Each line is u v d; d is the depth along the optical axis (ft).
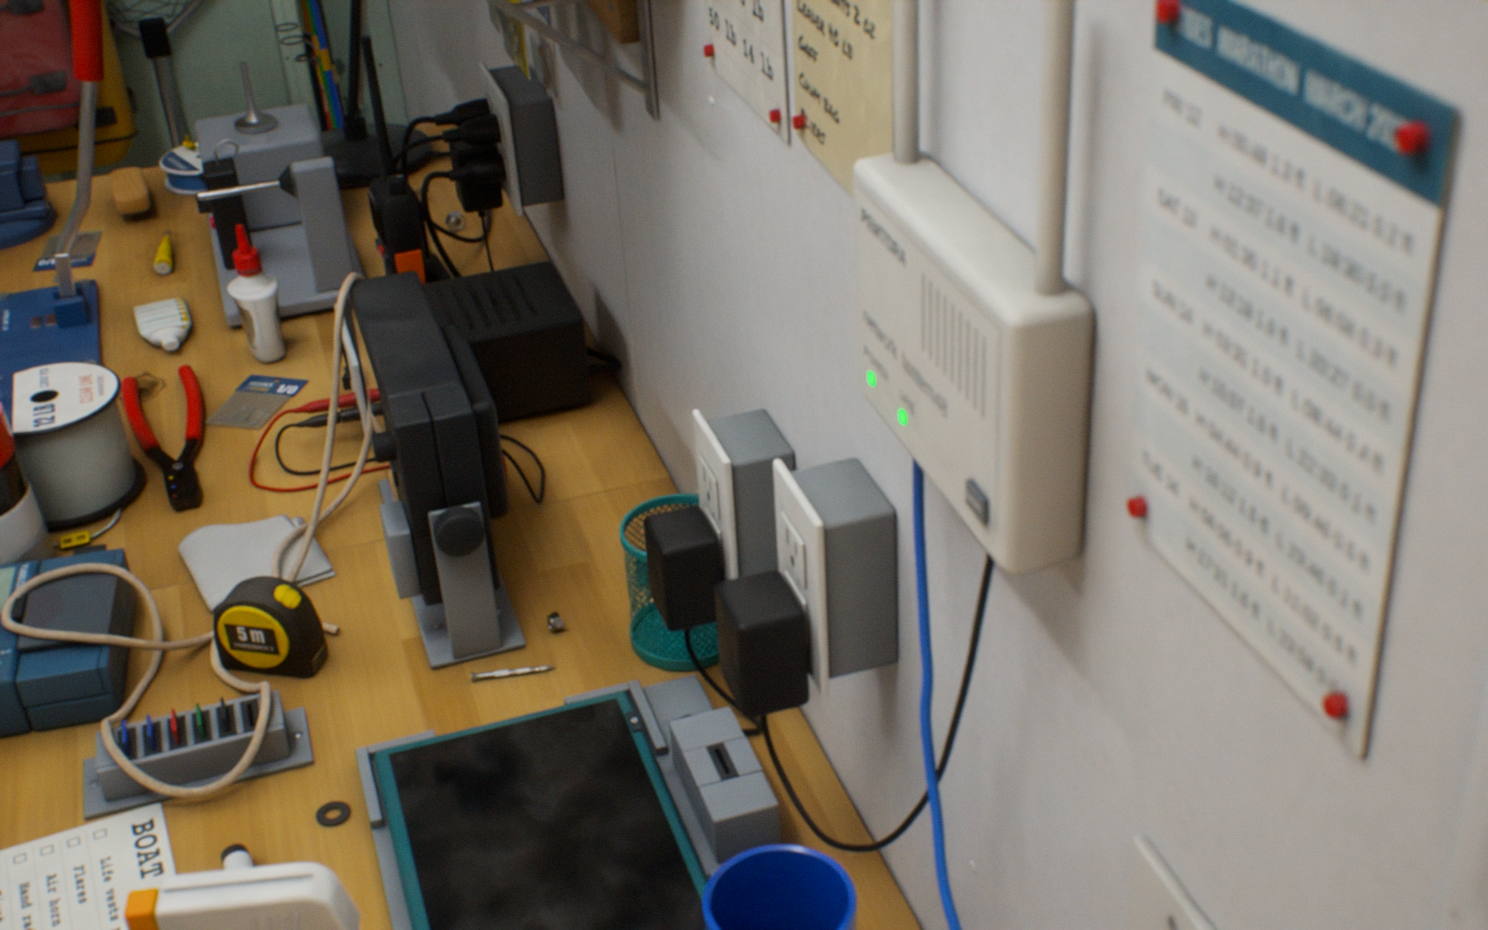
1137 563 2.270
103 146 9.033
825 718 3.919
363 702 4.191
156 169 7.056
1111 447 2.273
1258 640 1.999
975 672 2.932
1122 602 2.337
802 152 3.244
